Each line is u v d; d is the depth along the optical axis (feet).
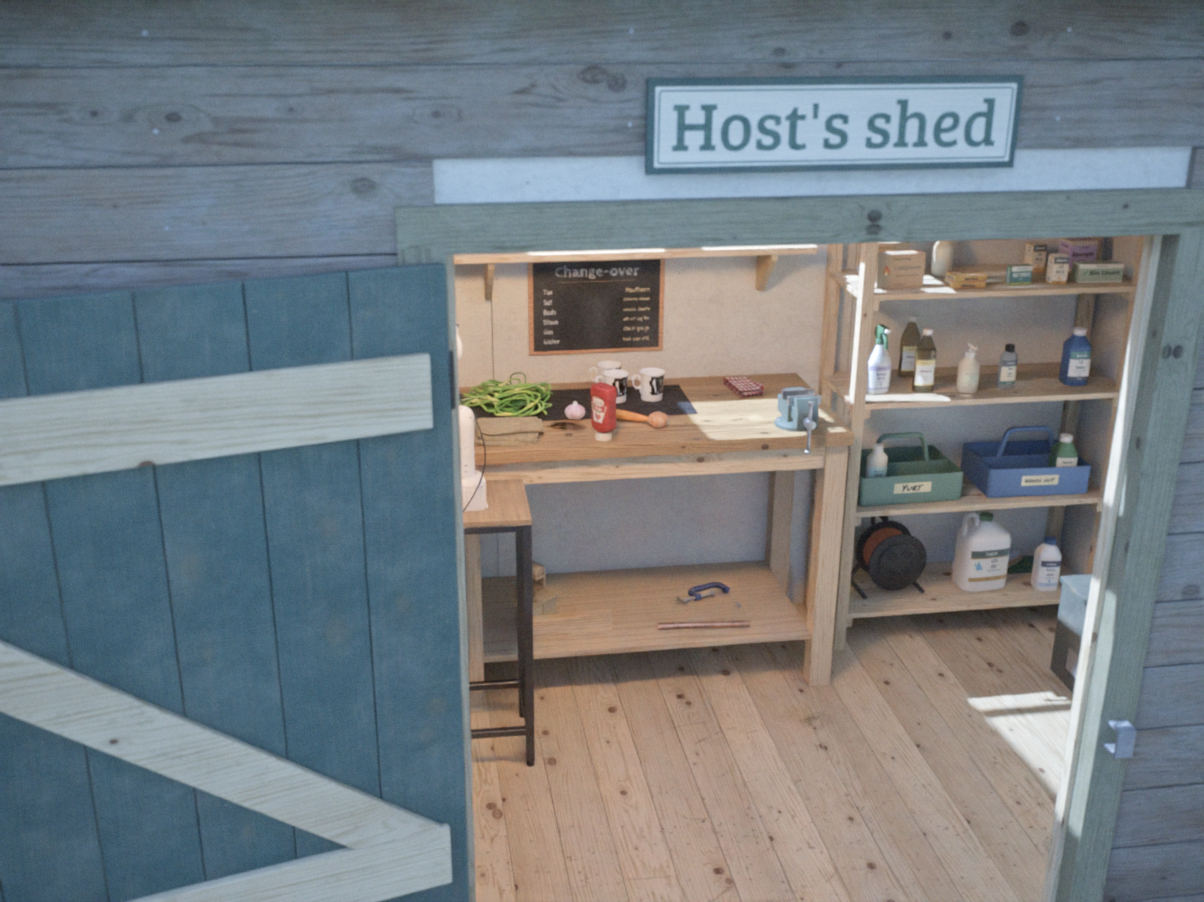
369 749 6.232
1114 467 6.743
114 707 5.618
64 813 5.740
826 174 5.865
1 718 5.487
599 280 14.376
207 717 5.850
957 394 14.464
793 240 5.862
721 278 14.616
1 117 5.214
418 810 6.458
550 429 13.356
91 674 5.574
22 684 5.428
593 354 14.701
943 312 15.180
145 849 5.952
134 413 5.229
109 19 5.147
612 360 14.762
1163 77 5.903
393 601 6.014
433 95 5.440
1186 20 5.824
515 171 5.646
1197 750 7.334
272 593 5.776
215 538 5.583
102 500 5.343
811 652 14.312
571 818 12.274
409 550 5.958
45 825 5.725
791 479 15.383
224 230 5.500
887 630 15.637
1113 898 7.639
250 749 5.939
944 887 11.421
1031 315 15.368
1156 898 7.705
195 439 5.359
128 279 5.512
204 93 5.299
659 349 14.772
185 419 5.316
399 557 5.951
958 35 5.690
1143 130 5.978
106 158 5.330
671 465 13.263
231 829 6.089
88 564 5.409
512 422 13.213
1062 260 14.083
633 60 5.517
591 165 5.687
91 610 5.480
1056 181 6.046
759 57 5.591
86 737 5.615
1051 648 15.269
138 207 5.414
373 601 5.975
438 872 6.576
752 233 5.821
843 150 5.749
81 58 5.181
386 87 5.400
